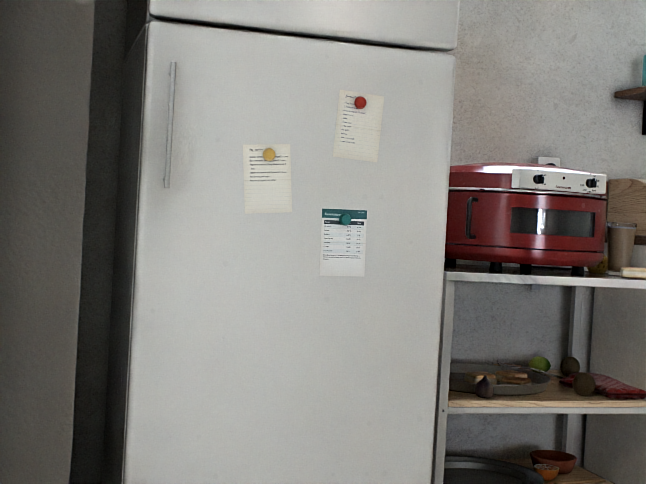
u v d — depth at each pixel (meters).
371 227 2.146
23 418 0.595
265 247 2.079
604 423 2.995
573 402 2.477
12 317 0.591
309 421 2.121
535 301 3.051
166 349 2.027
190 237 2.033
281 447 2.105
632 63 3.120
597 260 2.546
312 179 2.104
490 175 2.466
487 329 3.007
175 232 2.024
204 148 2.034
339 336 2.134
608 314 3.003
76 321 0.602
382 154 2.148
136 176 2.096
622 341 2.925
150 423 2.023
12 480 0.595
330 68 2.107
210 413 2.058
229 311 2.062
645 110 3.123
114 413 2.344
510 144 3.006
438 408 2.369
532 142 3.027
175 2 2.007
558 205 2.449
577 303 3.023
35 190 0.592
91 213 2.655
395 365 2.174
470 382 2.648
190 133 2.025
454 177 2.536
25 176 0.591
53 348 0.599
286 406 2.105
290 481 2.114
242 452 2.081
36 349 0.596
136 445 2.016
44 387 0.598
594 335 3.073
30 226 0.592
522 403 2.435
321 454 2.132
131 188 2.200
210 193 2.042
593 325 3.081
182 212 2.026
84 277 2.655
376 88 2.138
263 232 2.077
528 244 2.442
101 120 2.654
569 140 3.064
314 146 2.103
